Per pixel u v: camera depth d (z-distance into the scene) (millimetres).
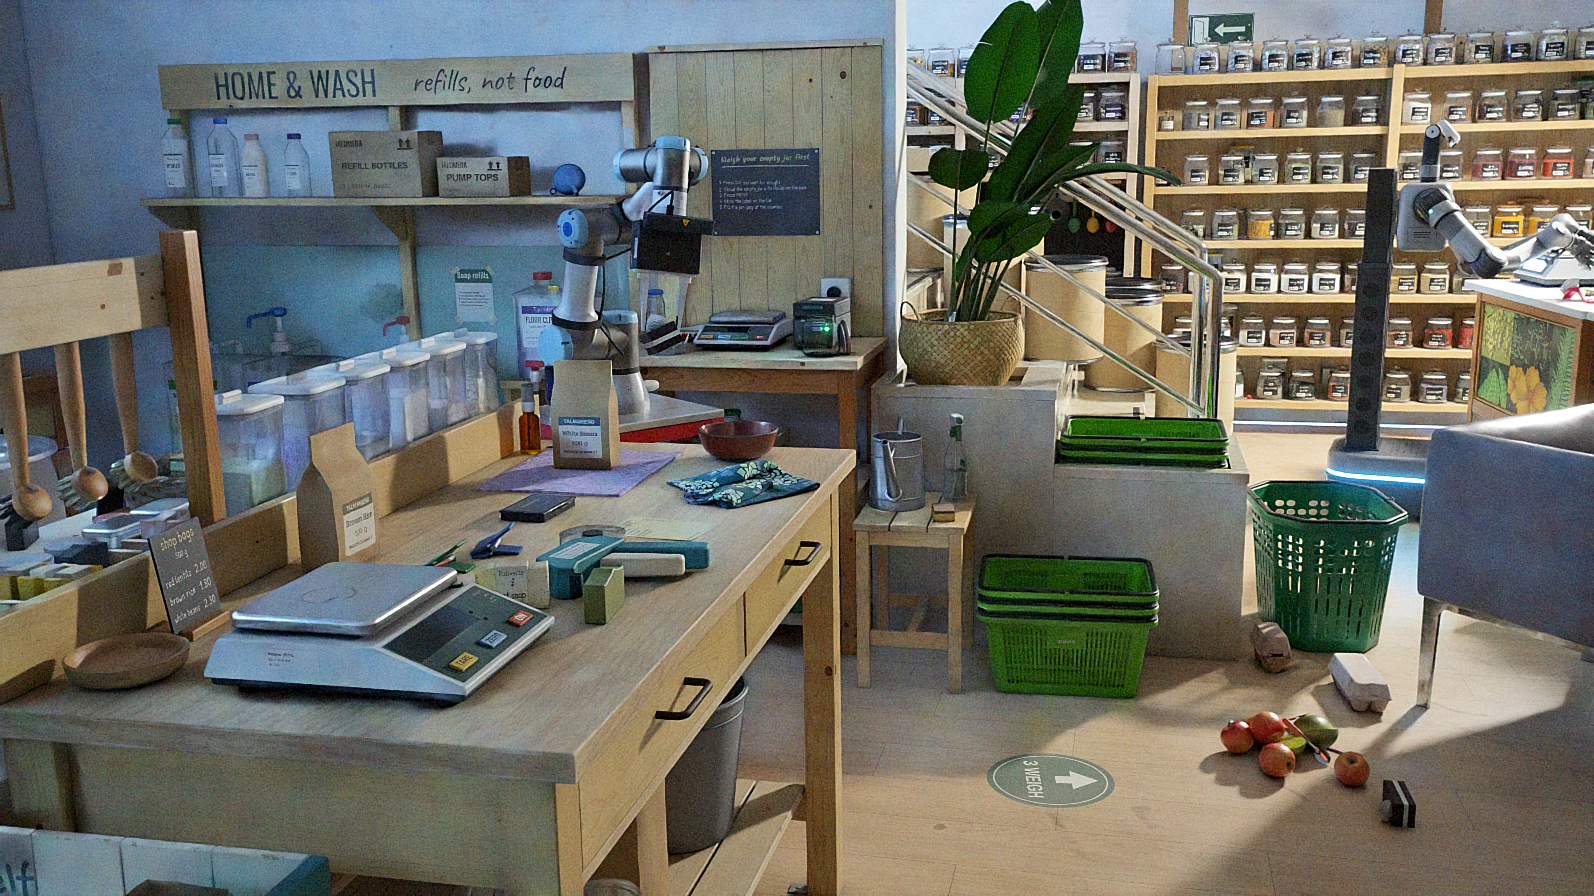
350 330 4793
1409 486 5404
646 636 1668
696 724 1848
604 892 2237
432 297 4700
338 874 2322
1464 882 2837
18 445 1681
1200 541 3994
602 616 1710
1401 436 7013
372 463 2204
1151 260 7338
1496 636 4210
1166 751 3450
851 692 3850
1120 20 7168
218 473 1922
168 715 1463
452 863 1450
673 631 1684
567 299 2852
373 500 2003
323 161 4716
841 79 4262
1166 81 6866
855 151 4295
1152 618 3691
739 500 2265
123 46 4796
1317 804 3169
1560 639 3342
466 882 1450
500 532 2022
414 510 2279
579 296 2845
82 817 1543
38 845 1393
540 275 4355
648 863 2239
